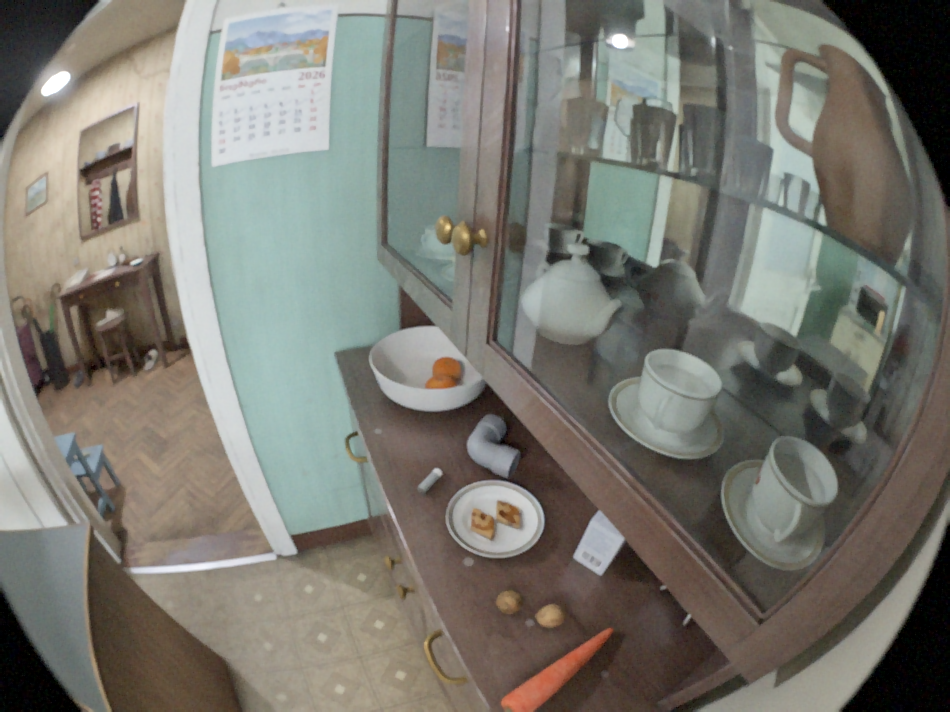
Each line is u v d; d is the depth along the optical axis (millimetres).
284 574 1163
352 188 782
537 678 314
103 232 1775
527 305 508
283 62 557
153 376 2129
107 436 1557
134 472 1403
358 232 841
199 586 1022
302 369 945
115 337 2180
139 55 1172
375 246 875
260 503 1073
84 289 1639
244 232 722
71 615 229
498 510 543
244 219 708
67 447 886
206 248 696
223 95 537
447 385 752
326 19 535
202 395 2014
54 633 151
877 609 59
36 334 1653
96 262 1838
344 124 698
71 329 1668
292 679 818
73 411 1653
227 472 1542
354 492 1229
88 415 1661
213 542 1208
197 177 602
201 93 508
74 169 1345
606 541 433
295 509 1159
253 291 795
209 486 1450
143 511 1230
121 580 466
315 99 636
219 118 561
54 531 350
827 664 75
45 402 1636
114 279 1759
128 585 486
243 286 779
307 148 687
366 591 1160
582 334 481
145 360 2296
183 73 453
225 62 494
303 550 1269
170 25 1124
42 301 1604
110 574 431
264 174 680
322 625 1018
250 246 744
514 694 296
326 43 571
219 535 1244
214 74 501
